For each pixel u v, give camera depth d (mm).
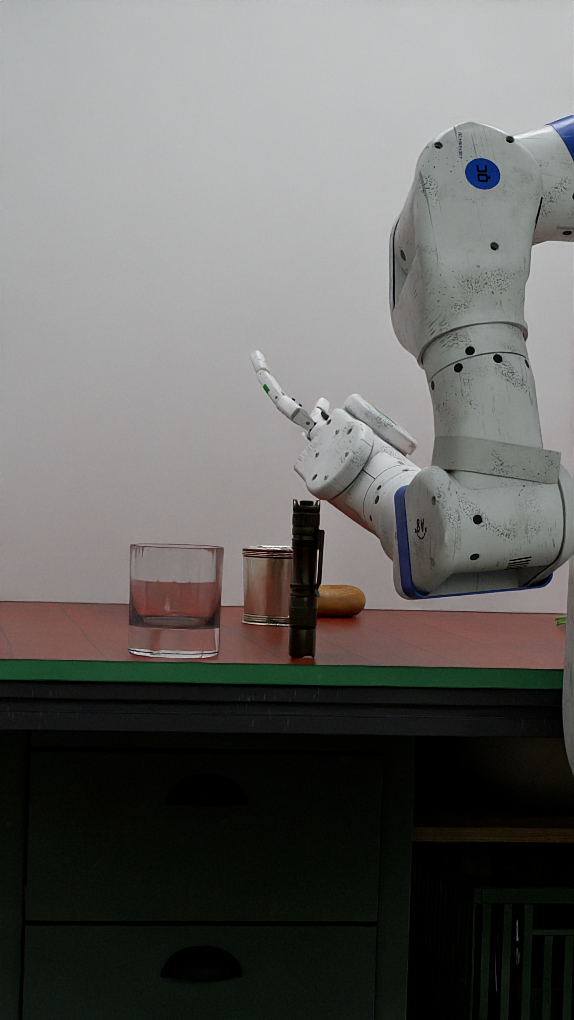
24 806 2819
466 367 1804
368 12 2763
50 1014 2813
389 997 2896
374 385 2776
